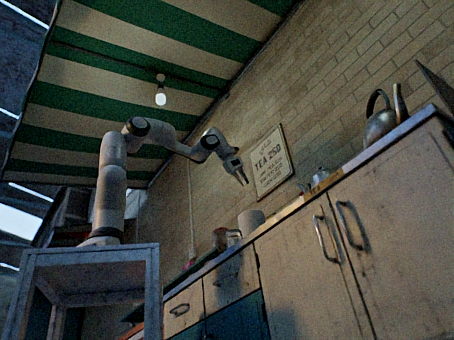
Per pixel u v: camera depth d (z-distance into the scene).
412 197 0.826
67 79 2.527
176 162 3.678
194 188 3.177
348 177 0.996
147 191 4.137
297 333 0.988
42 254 1.041
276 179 2.249
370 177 0.934
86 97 2.708
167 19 2.334
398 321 0.774
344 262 0.930
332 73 2.115
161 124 1.713
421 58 1.649
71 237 3.946
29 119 2.737
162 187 3.802
